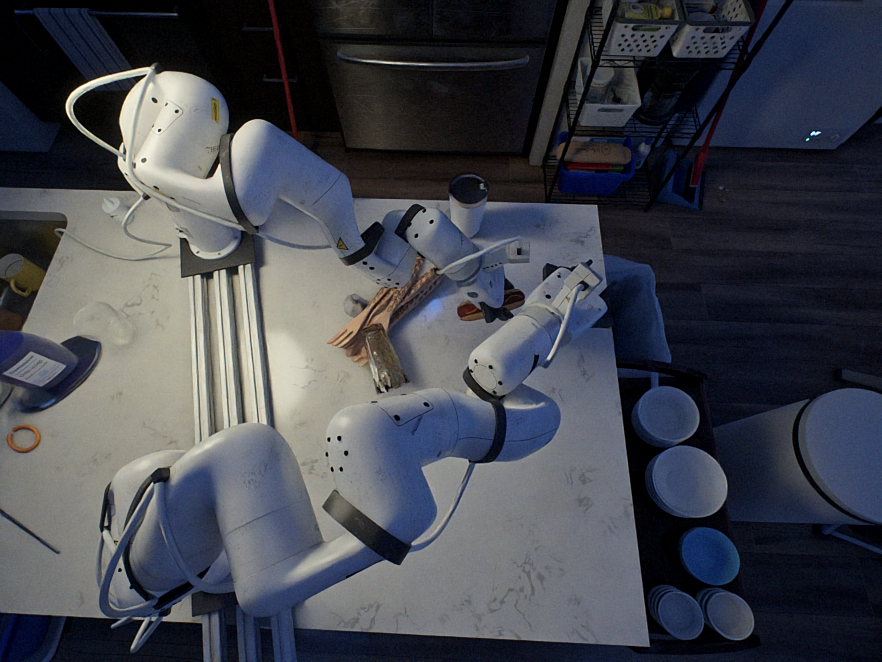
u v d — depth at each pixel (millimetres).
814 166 2404
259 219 626
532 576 861
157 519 413
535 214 1188
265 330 1065
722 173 2390
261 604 382
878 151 2440
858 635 1587
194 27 1862
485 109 2073
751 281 2137
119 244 1162
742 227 2257
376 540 395
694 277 2148
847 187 2348
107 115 2312
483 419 533
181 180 594
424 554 878
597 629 827
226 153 597
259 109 2297
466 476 570
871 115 2206
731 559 1057
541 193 2348
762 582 1653
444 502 914
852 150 2444
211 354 1042
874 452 1157
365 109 2103
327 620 836
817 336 2026
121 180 2404
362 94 2028
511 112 2085
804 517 1306
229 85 2114
